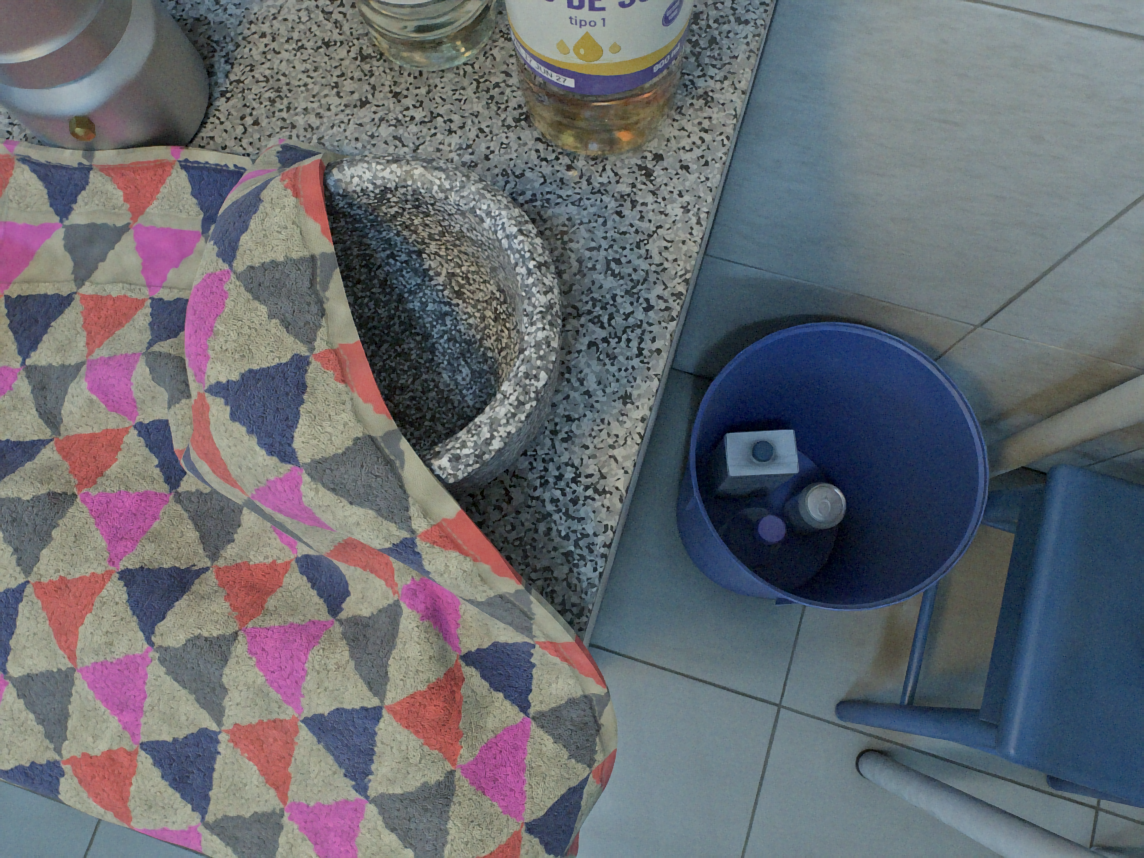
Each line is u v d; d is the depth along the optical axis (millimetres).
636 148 390
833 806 1130
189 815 324
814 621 1186
